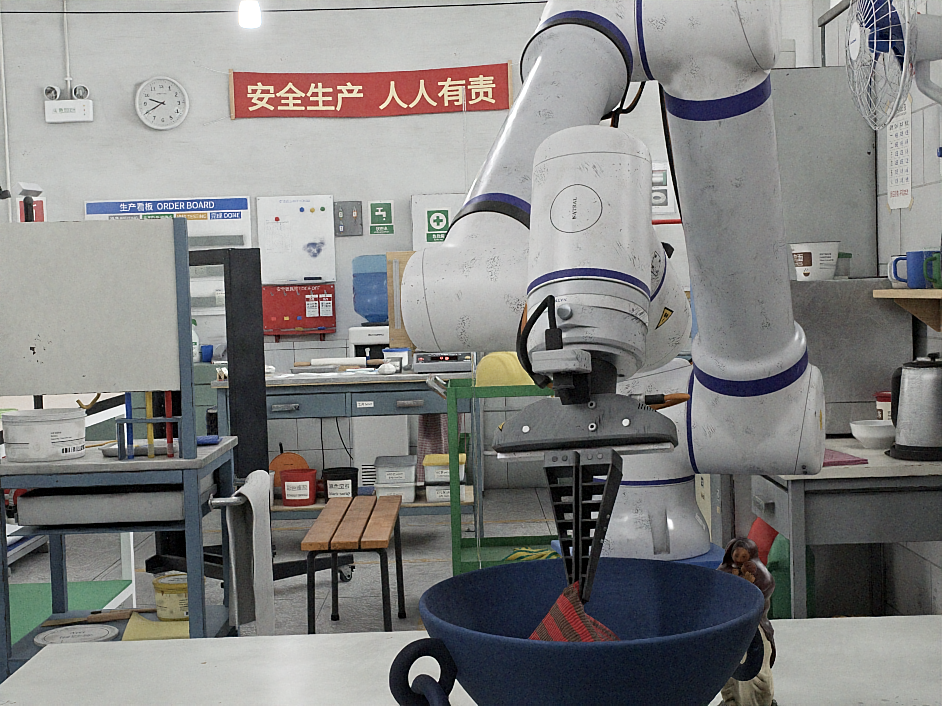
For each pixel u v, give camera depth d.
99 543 6.678
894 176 3.877
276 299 7.980
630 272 1.081
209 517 7.352
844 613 4.101
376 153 7.957
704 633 0.911
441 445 6.692
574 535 1.037
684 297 1.255
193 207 7.954
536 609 1.129
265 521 3.020
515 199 1.337
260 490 2.997
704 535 2.014
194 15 7.918
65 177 7.962
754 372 1.859
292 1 7.915
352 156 7.957
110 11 7.917
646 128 7.951
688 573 1.111
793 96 4.028
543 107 1.471
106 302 2.792
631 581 1.136
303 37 7.925
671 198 7.965
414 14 7.919
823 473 3.101
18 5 7.915
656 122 7.950
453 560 4.723
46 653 1.525
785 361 1.863
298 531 6.820
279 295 7.979
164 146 7.954
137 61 7.931
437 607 1.056
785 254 1.817
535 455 1.079
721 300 1.821
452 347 1.278
